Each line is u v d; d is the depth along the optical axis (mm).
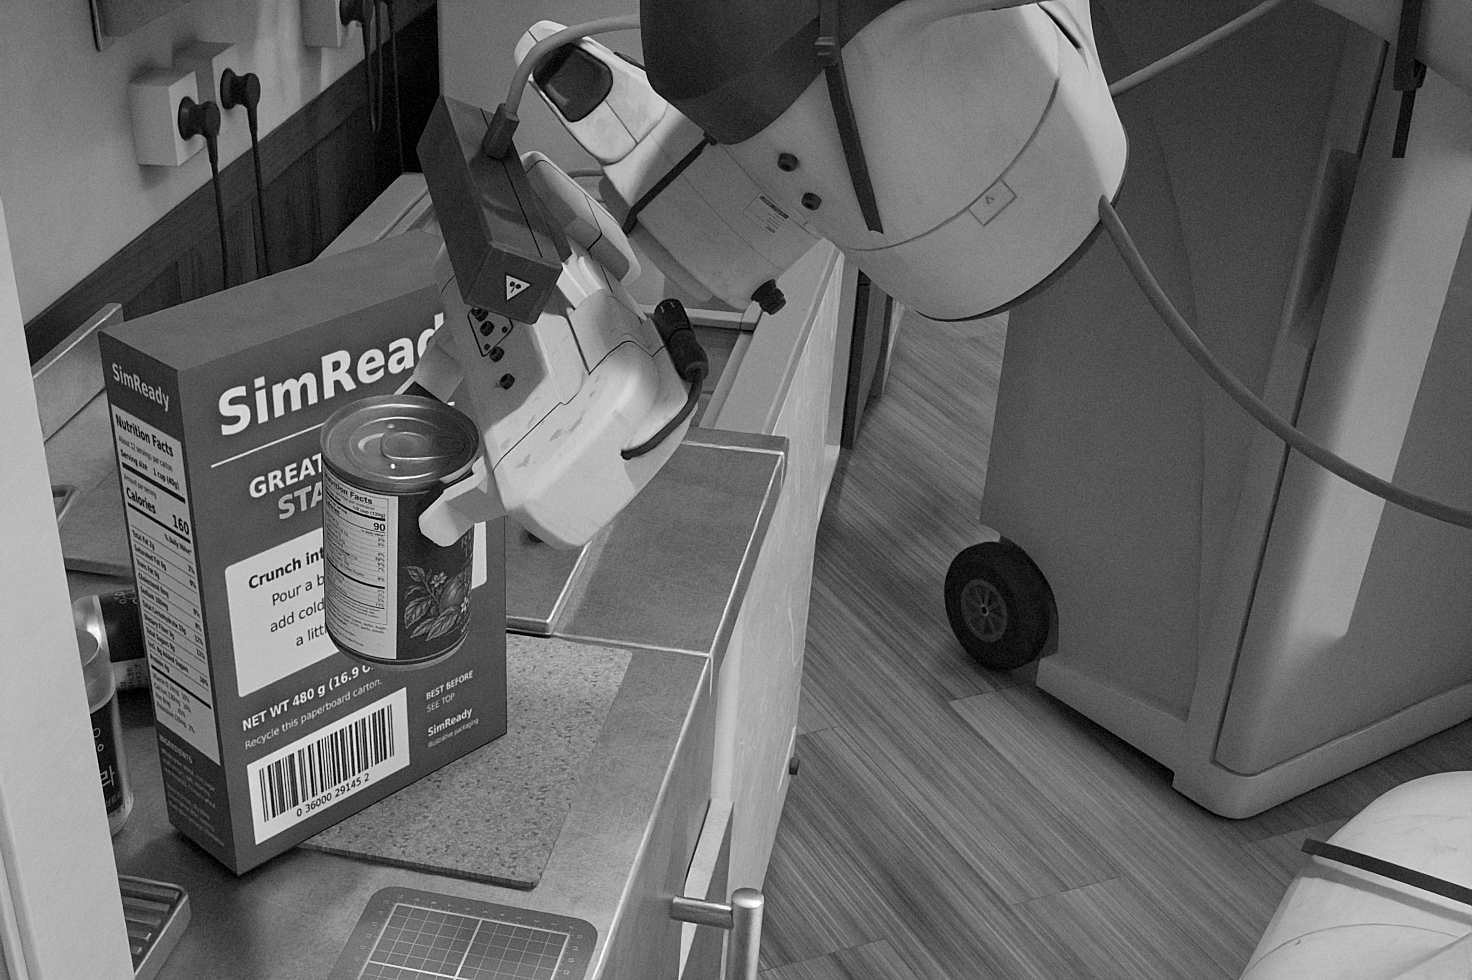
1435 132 1963
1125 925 2320
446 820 1080
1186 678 2502
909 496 3294
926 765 2614
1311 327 2144
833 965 2271
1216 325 2259
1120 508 2514
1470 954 467
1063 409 2552
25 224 1536
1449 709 2613
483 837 1066
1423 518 2329
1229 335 2246
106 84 1634
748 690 1799
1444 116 1958
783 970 2265
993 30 542
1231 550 2324
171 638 982
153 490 929
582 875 1042
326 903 1027
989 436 3488
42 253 1570
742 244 671
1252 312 2207
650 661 1227
